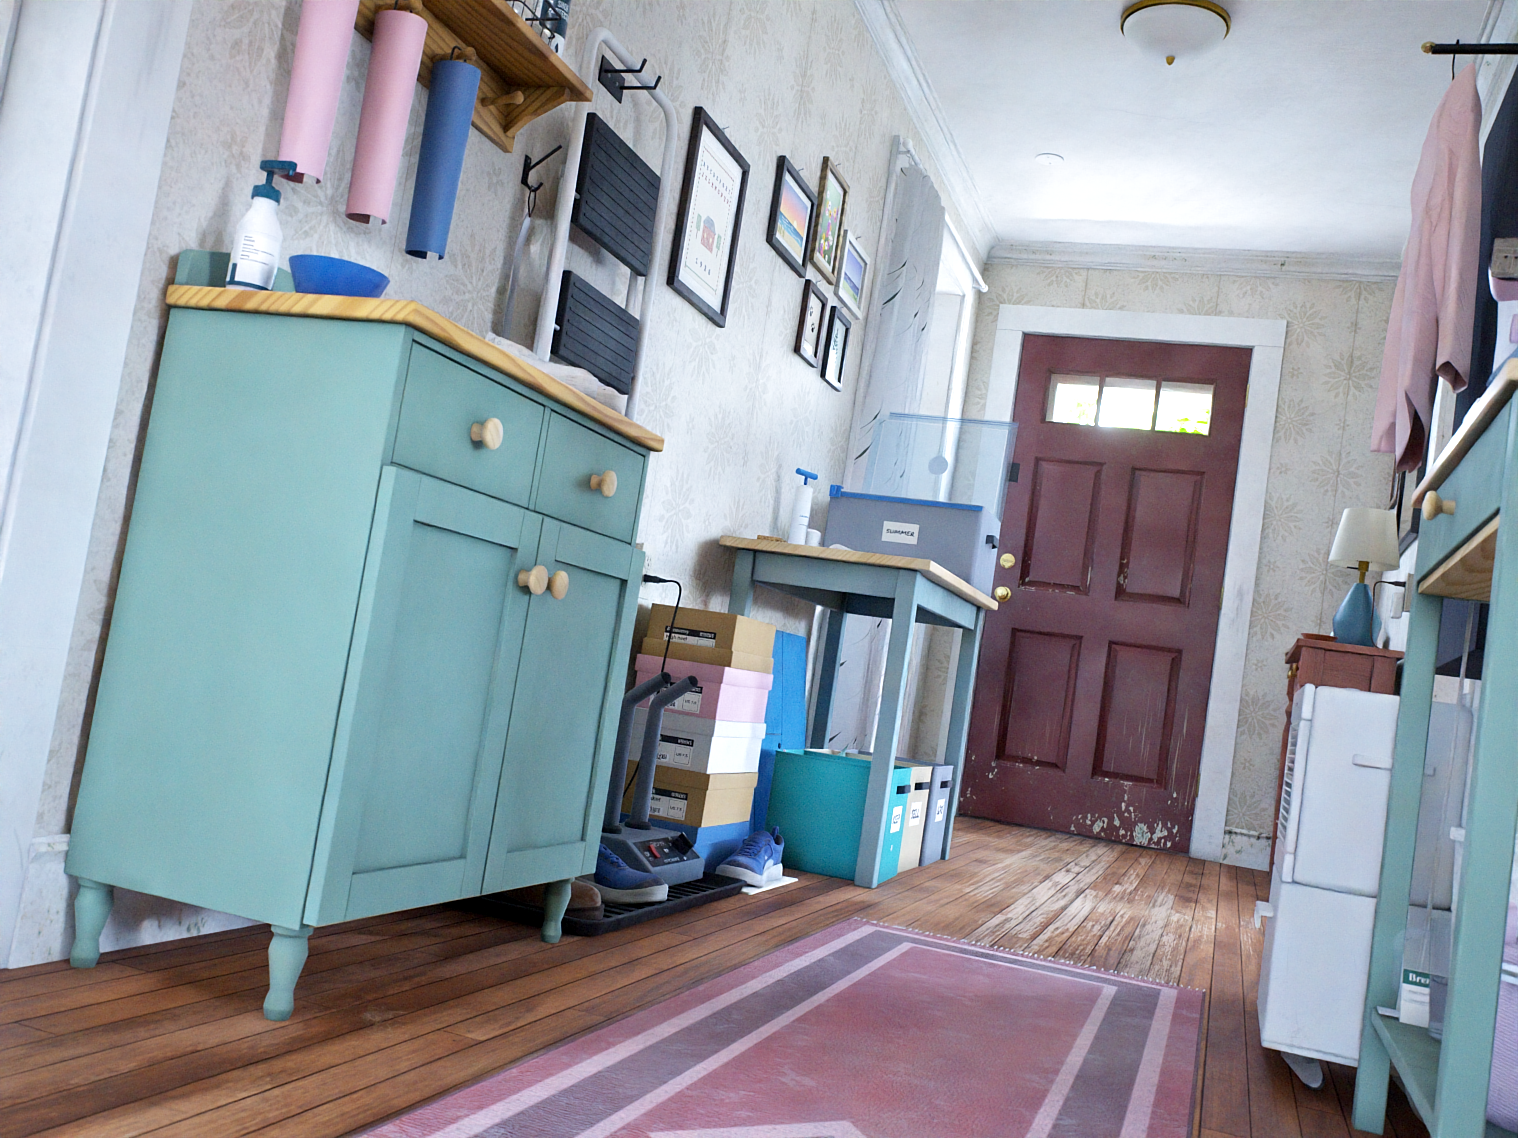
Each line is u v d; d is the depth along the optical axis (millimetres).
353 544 1523
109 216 1550
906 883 3412
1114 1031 2058
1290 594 5523
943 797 3965
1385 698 1896
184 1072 1294
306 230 1882
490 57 2189
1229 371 5702
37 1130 1109
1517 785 1169
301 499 1551
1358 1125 1731
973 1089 1626
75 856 1587
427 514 1587
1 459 1483
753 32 3288
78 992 1491
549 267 2439
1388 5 3711
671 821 2948
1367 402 5522
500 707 1797
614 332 2632
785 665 3990
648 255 2738
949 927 2833
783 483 3878
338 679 1508
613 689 2116
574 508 1969
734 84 3216
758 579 3413
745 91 3284
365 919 2068
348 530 1527
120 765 1583
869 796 3249
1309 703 1924
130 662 1597
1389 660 4206
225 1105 1226
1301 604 5506
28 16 1550
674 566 3216
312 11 1759
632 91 2737
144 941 1728
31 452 1489
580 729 2043
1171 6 3834
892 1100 1531
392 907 1614
